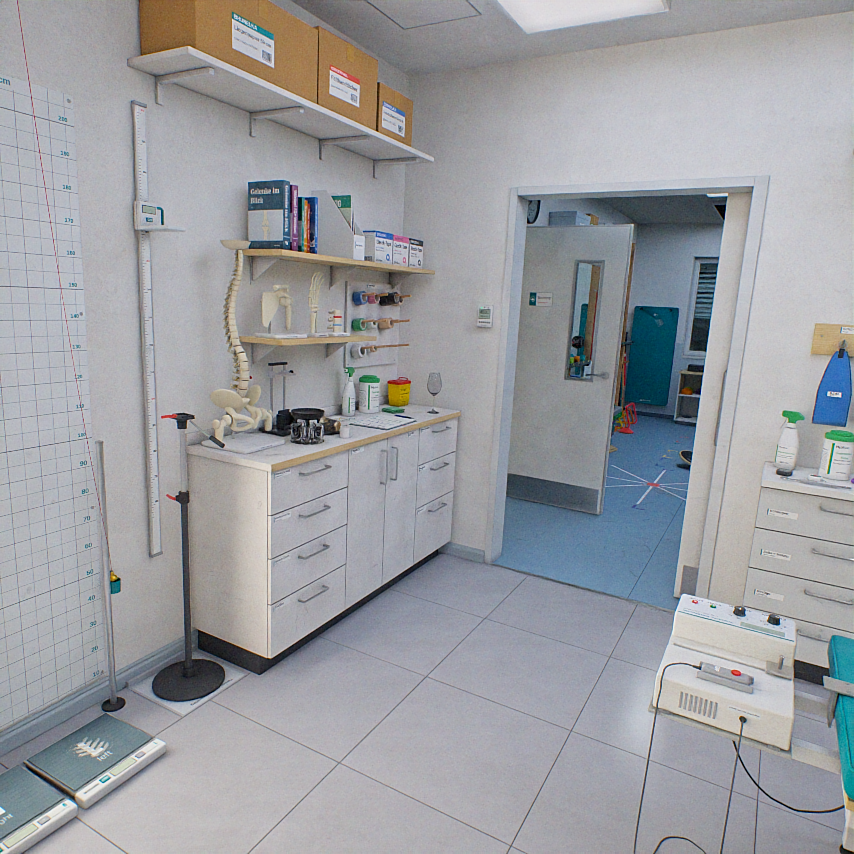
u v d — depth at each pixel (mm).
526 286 4756
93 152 2058
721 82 2820
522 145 3299
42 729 2163
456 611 3166
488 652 2808
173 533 2558
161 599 2551
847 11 2565
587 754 2196
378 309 3578
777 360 2873
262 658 2557
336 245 2956
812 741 2321
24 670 2086
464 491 3777
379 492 3036
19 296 1911
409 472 3266
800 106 2691
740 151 2823
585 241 4492
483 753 2176
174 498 2316
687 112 2903
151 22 2083
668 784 2074
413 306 3761
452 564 3731
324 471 2631
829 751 1470
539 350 4780
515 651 2827
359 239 2945
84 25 1977
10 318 1898
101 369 2187
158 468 2421
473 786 2025
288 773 2041
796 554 2608
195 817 1853
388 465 3074
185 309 2457
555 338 4704
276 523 2413
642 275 9119
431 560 3774
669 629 3091
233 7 2106
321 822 1857
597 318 4527
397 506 3207
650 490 5482
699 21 2716
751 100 2774
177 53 1994
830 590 2566
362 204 3347
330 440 2758
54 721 2197
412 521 3370
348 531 2850
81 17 1966
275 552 2431
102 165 2090
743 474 3013
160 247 2323
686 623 1740
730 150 2841
